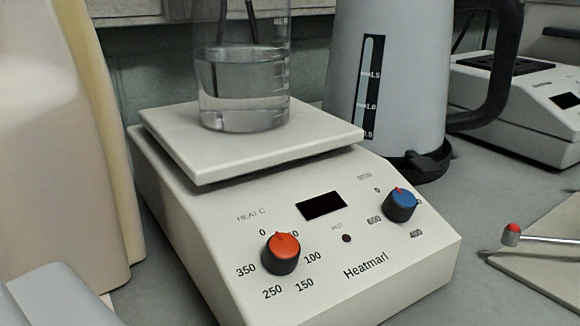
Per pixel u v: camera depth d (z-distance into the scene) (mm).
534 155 490
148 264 325
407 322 275
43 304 176
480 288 305
